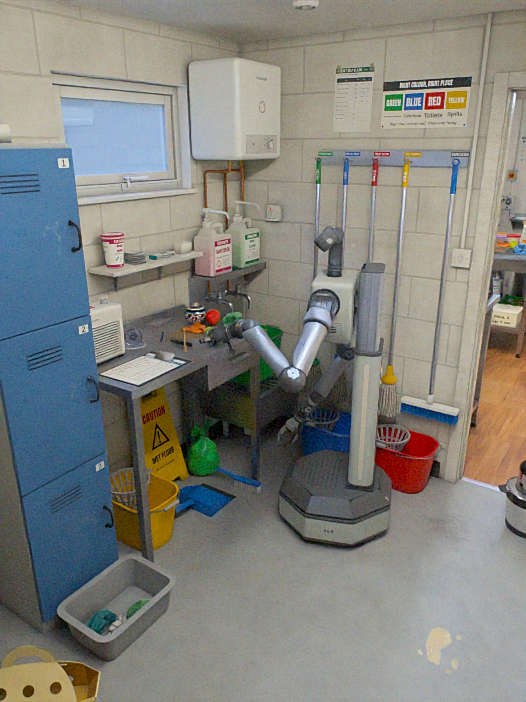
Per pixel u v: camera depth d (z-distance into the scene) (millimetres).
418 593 2376
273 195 3271
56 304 1916
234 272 3150
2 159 1664
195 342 2660
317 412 3486
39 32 2151
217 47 2968
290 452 3466
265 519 2848
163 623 2231
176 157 2959
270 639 2158
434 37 2559
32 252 1804
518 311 4982
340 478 2731
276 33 2858
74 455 2110
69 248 1916
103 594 2291
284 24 2644
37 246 1814
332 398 3285
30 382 1891
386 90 2743
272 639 2158
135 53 2539
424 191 2782
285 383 2054
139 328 2859
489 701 1915
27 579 2116
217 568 2520
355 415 2527
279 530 2766
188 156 2960
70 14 2242
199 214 3104
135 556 2390
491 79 2480
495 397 4207
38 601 2125
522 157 6594
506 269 4910
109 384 2201
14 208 1724
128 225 2699
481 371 3623
